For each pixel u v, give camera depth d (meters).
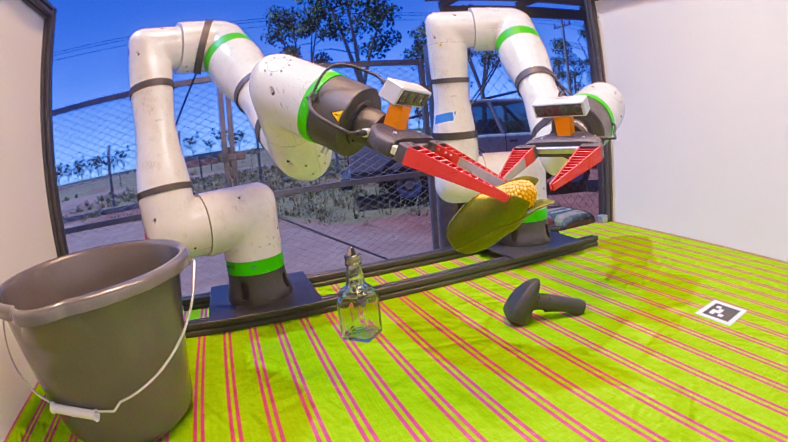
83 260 0.612
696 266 0.944
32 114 0.722
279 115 0.582
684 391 0.489
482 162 1.162
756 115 0.870
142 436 0.454
